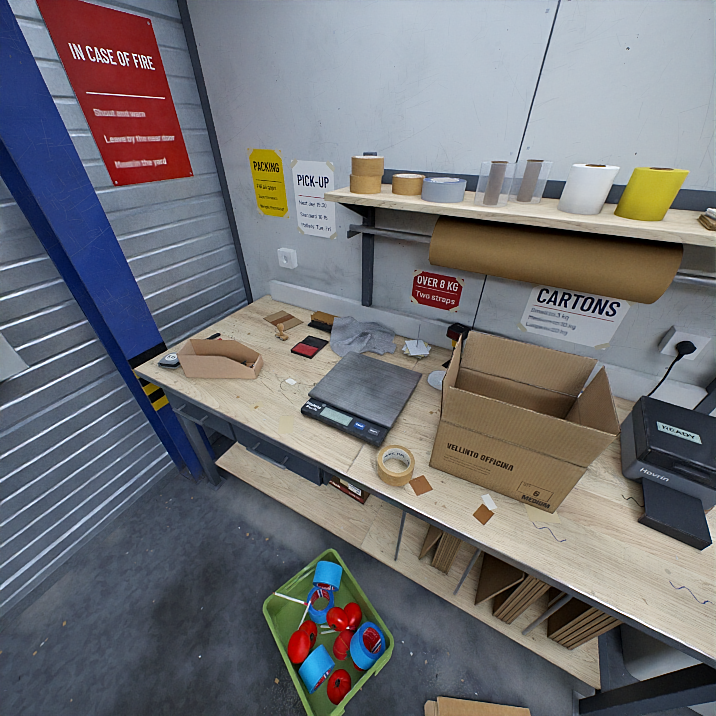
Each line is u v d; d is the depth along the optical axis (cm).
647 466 82.5
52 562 139.4
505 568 111.5
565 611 108.5
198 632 129.7
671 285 95.1
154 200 132.7
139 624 131.6
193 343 124.5
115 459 151.3
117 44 107.8
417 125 104.0
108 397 139.6
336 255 146.7
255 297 190.9
